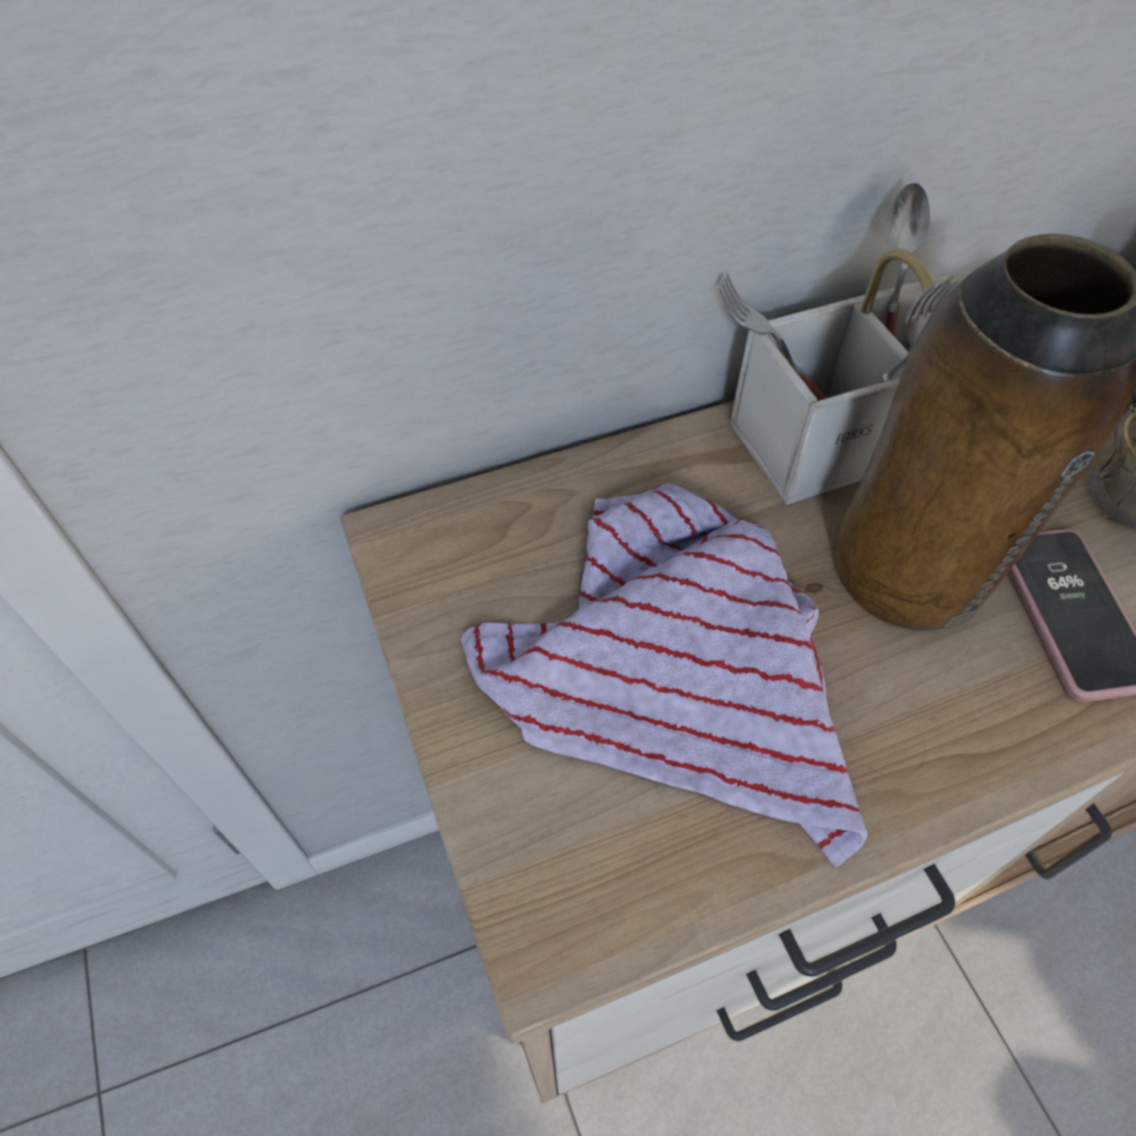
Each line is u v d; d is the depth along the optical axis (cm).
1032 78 69.5
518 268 65.6
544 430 80.4
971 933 132.6
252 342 61.9
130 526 70.6
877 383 75.1
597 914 57.5
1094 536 75.2
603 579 70.0
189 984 128.3
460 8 50.0
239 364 62.9
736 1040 92.6
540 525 75.8
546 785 62.5
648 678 64.8
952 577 63.1
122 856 112.8
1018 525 58.2
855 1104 119.7
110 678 82.3
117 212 51.6
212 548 76.0
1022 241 51.4
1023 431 51.4
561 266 66.9
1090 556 72.7
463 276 64.3
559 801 61.9
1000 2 62.9
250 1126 118.0
